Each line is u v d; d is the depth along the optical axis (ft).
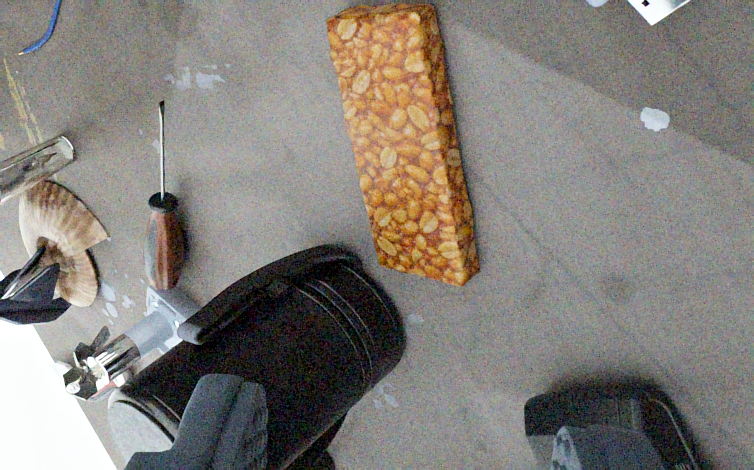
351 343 1.187
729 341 0.861
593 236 0.928
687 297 0.874
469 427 1.239
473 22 0.922
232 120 1.349
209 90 1.361
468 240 1.044
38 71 1.816
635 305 0.926
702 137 0.789
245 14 1.208
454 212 1.019
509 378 1.129
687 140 0.800
